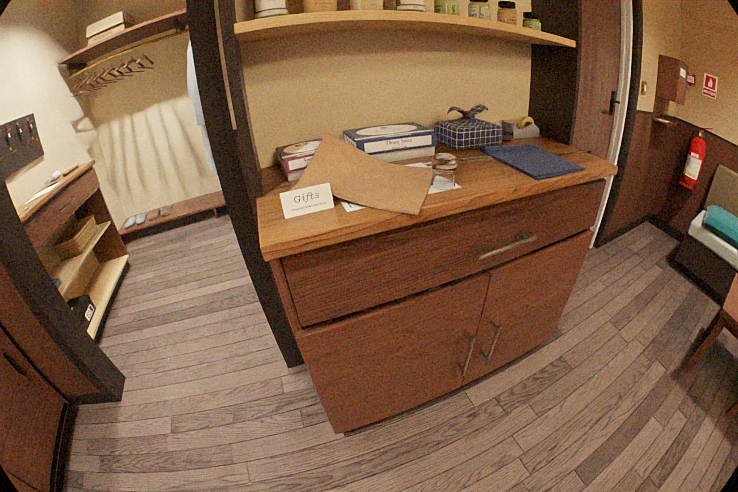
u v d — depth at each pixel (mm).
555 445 821
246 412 1052
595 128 1323
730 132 1020
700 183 1419
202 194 2742
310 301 568
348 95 766
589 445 777
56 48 1169
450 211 553
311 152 671
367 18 507
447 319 757
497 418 970
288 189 639
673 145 1588
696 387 768
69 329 820
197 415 1018
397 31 710
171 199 2634
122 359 1225
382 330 686
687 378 830
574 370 1075
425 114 869
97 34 1343
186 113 2306
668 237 1798
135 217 2370
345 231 496
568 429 860
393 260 588
